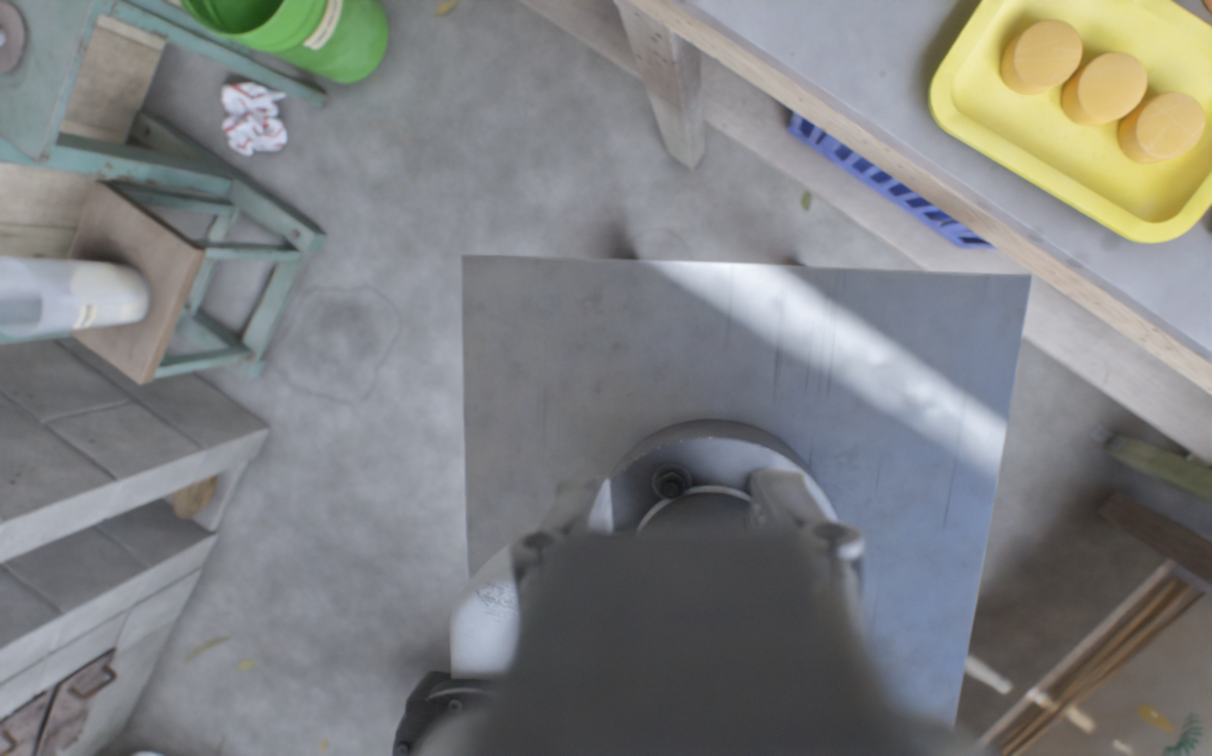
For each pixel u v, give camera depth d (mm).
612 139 1218
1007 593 1270
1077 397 1175
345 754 1637
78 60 812
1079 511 1215
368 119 1285
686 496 357
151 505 1504
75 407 1164
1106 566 1228
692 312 388
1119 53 291
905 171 399
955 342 367
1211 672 1027
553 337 406
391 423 1417
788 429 393
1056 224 325
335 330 1394
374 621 1535
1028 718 1135
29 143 839
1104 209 307
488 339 413
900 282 365
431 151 1280
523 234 1283
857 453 389
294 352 1422
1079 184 307
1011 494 1230
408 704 247
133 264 1058
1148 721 1060
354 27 1132
